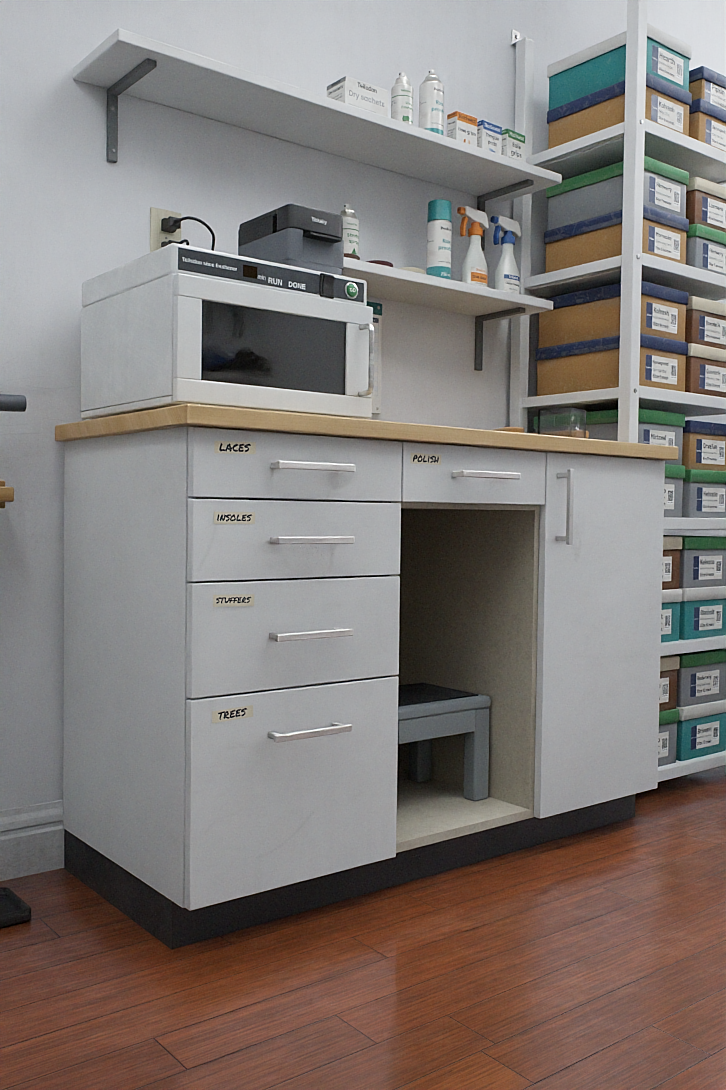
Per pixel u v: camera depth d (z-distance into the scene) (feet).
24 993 4.731
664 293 8.093
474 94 8.460
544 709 6.668
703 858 6.734
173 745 5.172
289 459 5.342
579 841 7.052
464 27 8.363
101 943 5.288
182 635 5.083
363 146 7.395
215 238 6.982
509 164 7.773
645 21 7.708
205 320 6.528
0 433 6.113
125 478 5.596
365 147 7.414
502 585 6.883
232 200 7.055
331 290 5.856
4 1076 4.037
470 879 6.288
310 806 5.505
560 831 7.112
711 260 8.479
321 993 4.770
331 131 7.112
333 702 5.579
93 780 5.987
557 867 6.524
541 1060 4.209
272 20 7.207
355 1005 4.658
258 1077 4.054
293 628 5.395
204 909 5.340
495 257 8.679
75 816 6.211
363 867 6.007
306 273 5.762
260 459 5.229
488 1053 4.258
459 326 8.444
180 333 5.217
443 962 5.118
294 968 5.028
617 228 8.056
